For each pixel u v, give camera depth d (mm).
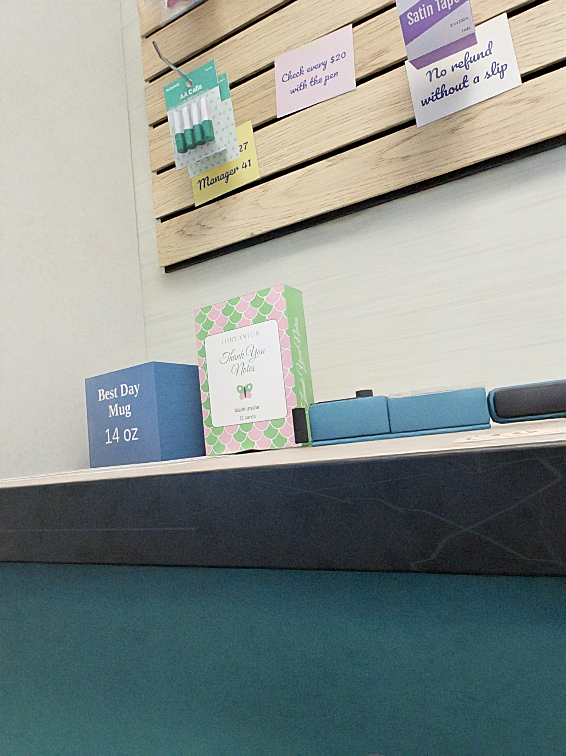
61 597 250
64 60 727
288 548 159
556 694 148
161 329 777
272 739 191
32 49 679
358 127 616
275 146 671
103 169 763
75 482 208
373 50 612
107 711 231
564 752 147
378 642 174
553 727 148
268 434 484
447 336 573
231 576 204
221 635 204
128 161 815
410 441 251
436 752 163
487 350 552
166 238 753
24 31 672
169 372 549
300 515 158
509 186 551
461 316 567
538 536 126
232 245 711
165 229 755
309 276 661
